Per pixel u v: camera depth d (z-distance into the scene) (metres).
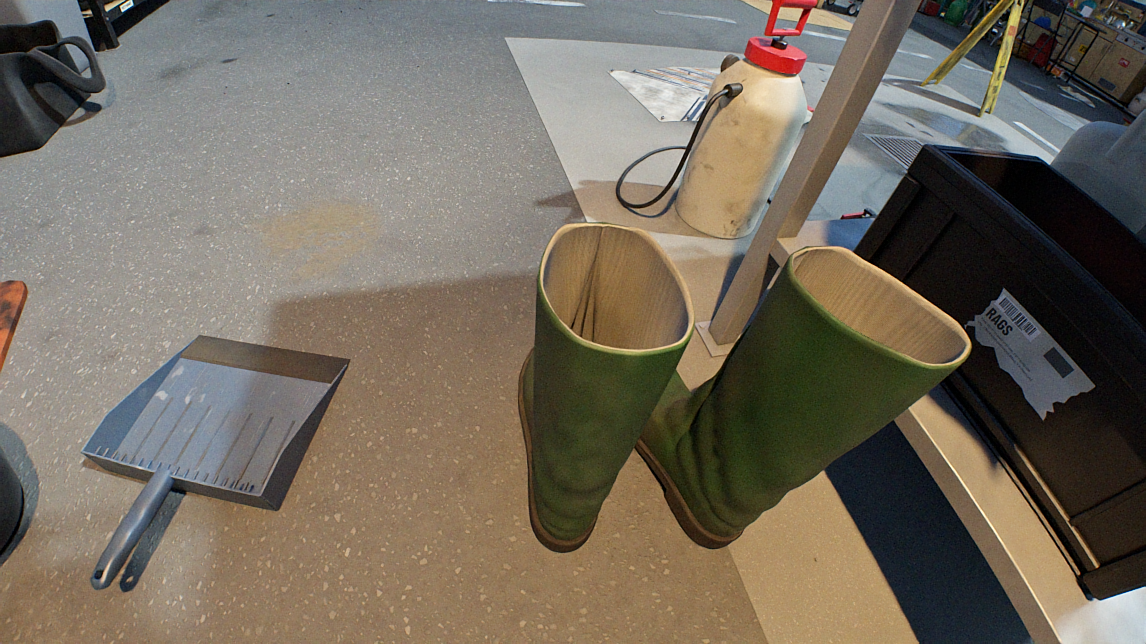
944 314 0.264
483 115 1.148
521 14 1.869
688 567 0.486
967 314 0.388
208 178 0.837
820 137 0.452
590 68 1.488
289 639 0.385
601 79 1.429
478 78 1.314
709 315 0.757
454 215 0.849
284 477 0.469
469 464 0.533
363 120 1.060
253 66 1.229
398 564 0.449
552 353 0.231
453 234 0.811
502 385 0.614
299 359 0.591
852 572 0.498
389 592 0.430
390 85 1.214
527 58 1.480
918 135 1.581
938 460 0.366
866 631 0.454
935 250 0.413
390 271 0.729
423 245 0.781
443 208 0.859
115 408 0.461
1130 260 0.371
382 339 0.637
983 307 0.373
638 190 0.992
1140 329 0.249
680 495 0.506
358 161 0.935
